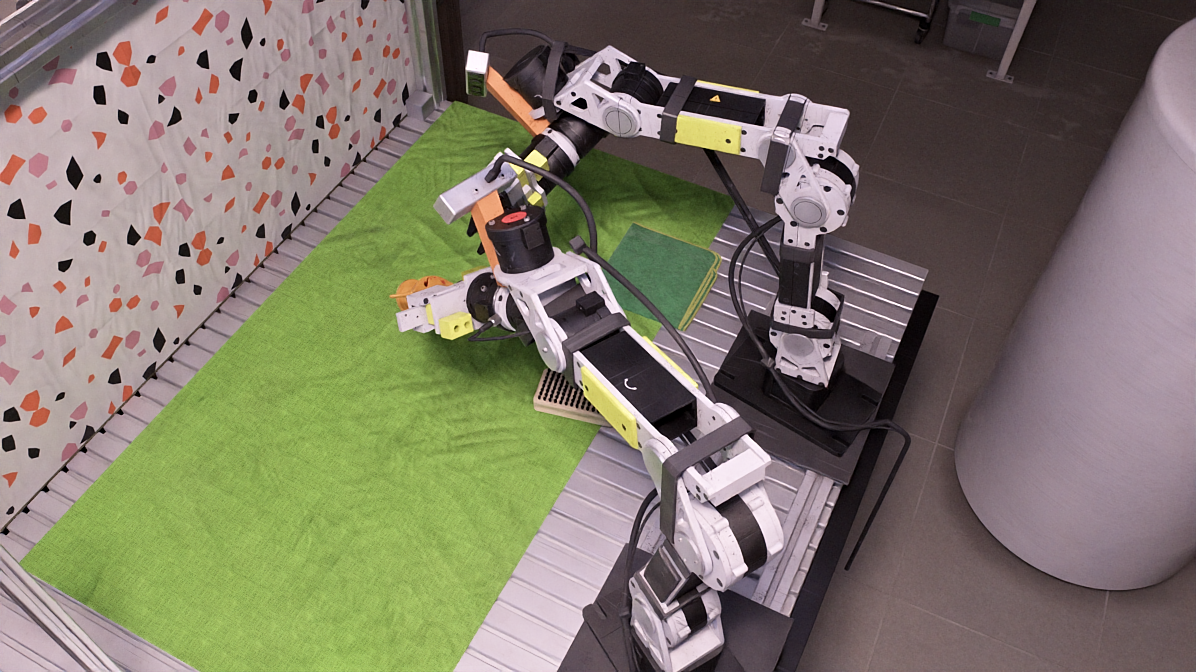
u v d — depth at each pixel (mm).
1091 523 2045
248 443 1411
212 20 1326
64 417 1348
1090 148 3224
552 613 1266
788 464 1416
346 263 1629
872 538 2333
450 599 1274
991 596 2248
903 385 1506
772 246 1689
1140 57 3543
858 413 1400
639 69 1139
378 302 1579
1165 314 1643
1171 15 3715
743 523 841
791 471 1404
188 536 1319
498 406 1461
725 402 1419
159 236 1387
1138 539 2030
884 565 2291
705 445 828
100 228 1283
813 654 2156
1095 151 3215
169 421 1431
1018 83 3429
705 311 1584
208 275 1515
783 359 1360
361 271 1619
